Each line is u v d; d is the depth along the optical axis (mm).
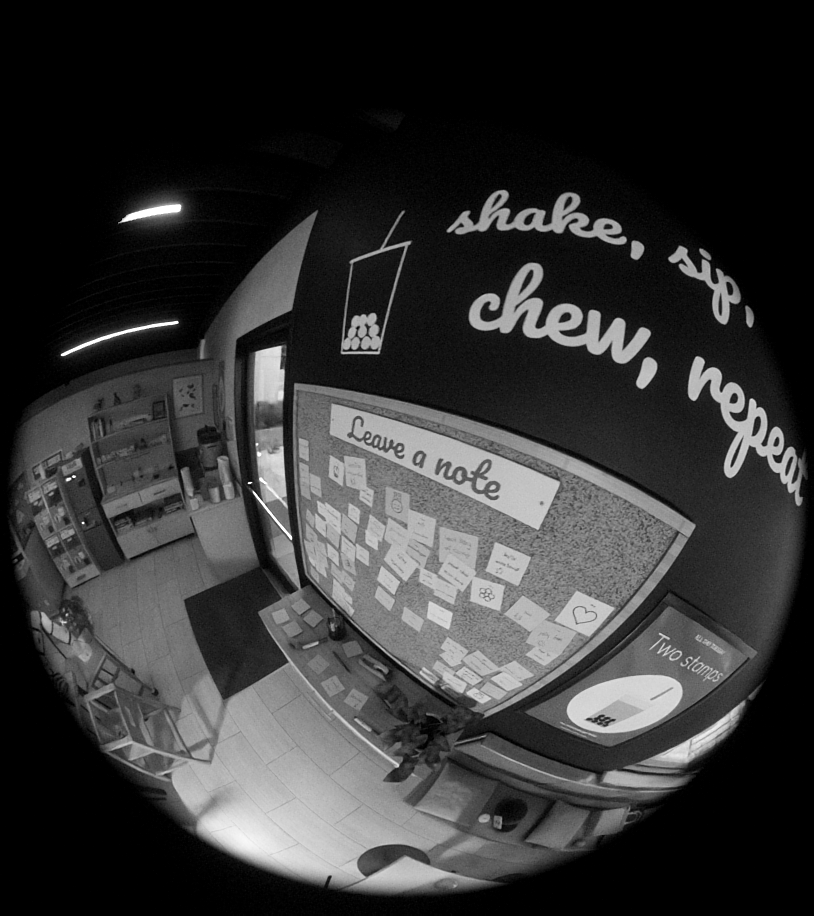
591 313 214
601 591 316
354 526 724
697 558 186
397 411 486
